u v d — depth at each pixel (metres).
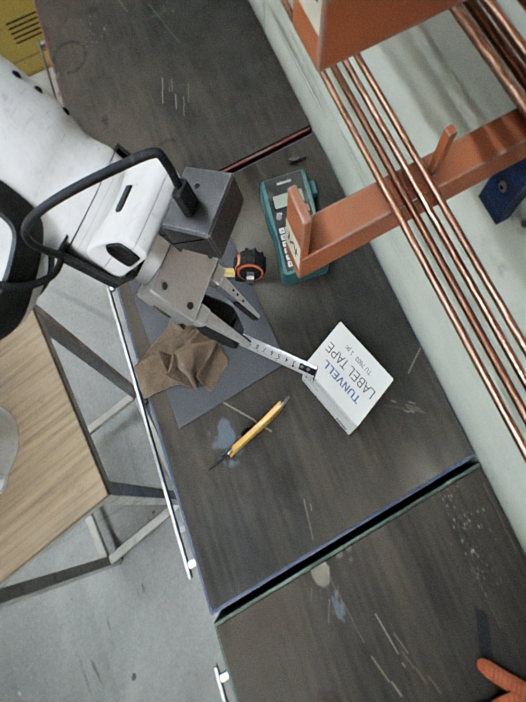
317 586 0.697
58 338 1.065
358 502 0.729
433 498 0.725
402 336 0.807
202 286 0.385
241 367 0.803
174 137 0.965
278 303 0.839
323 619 0.683
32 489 0.816
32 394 0.868
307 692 0.657
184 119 0.978
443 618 0.675
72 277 1.954
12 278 0.291
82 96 1.013
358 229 0.337
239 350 0.813
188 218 0.257
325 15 0.166
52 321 1.019
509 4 0.396
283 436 0.767
